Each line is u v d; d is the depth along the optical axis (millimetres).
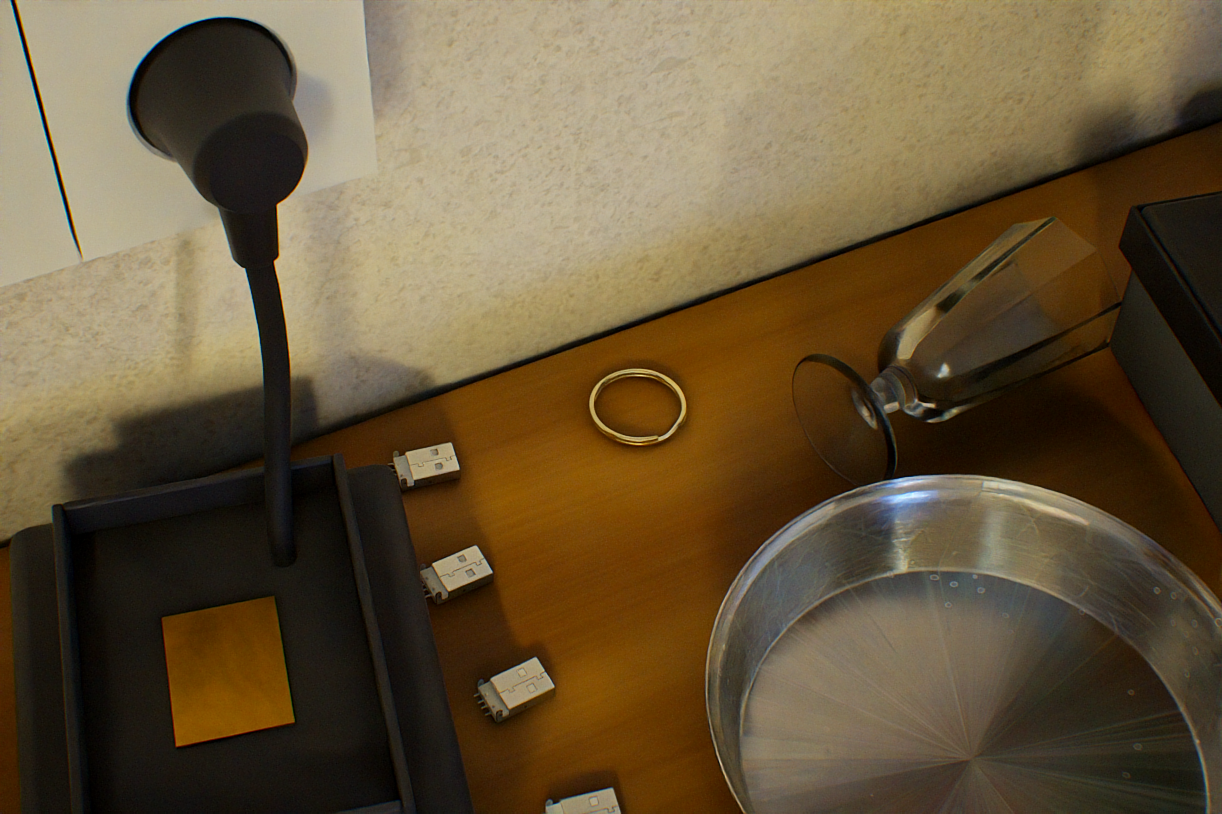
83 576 494
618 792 503
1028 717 506
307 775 454
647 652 534
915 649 521
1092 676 516
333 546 502
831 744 500
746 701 509
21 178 413
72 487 560
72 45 395
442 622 540
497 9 508
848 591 534
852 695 510
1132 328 594
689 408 598
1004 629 526
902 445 588
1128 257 582
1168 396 578
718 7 546
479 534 562
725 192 605
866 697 510
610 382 603
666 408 598
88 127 412
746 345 617
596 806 494
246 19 412
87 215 428
